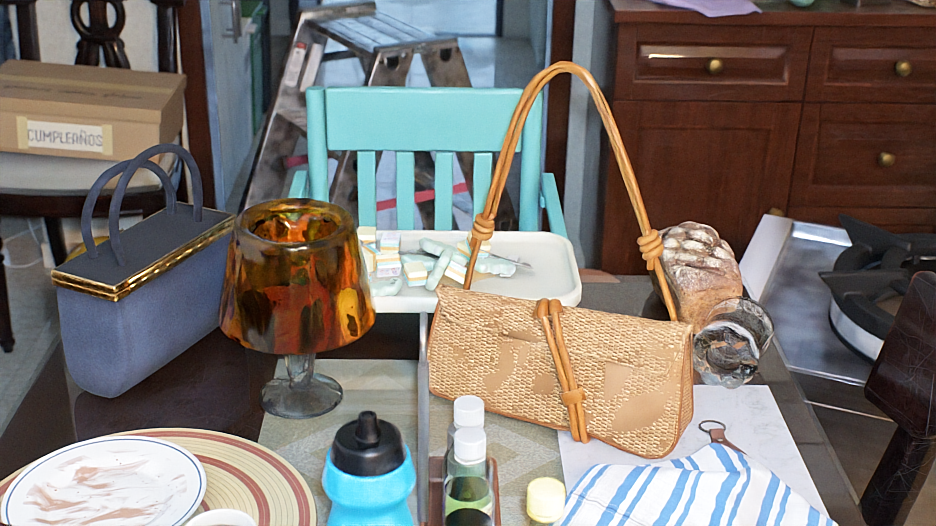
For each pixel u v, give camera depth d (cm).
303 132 277.7
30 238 345.0
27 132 265.5
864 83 263.8
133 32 300.4
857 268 207.9
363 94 176.2
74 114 263.7
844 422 182.2
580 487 116.0
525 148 180.4
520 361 126.5
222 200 330.7
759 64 261.2
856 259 205.8
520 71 507.4
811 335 198.5
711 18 255.1
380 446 88.1
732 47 260.1
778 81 263.3
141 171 267.9
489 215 125.2
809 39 258.9
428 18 586.5
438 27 571.2
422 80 492.9
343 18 284.2
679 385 118.8
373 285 143.2
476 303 126.8
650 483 115.7
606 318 120.7
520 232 158.7
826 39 259.0
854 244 210.7
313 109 176.9
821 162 272.4
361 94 176.2
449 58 265.1
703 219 277.5
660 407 120.3
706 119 266.5
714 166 271.7
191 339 138.9
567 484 118.7
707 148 269.7
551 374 125.2
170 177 277.1
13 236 344.9
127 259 128.9
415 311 141.7
